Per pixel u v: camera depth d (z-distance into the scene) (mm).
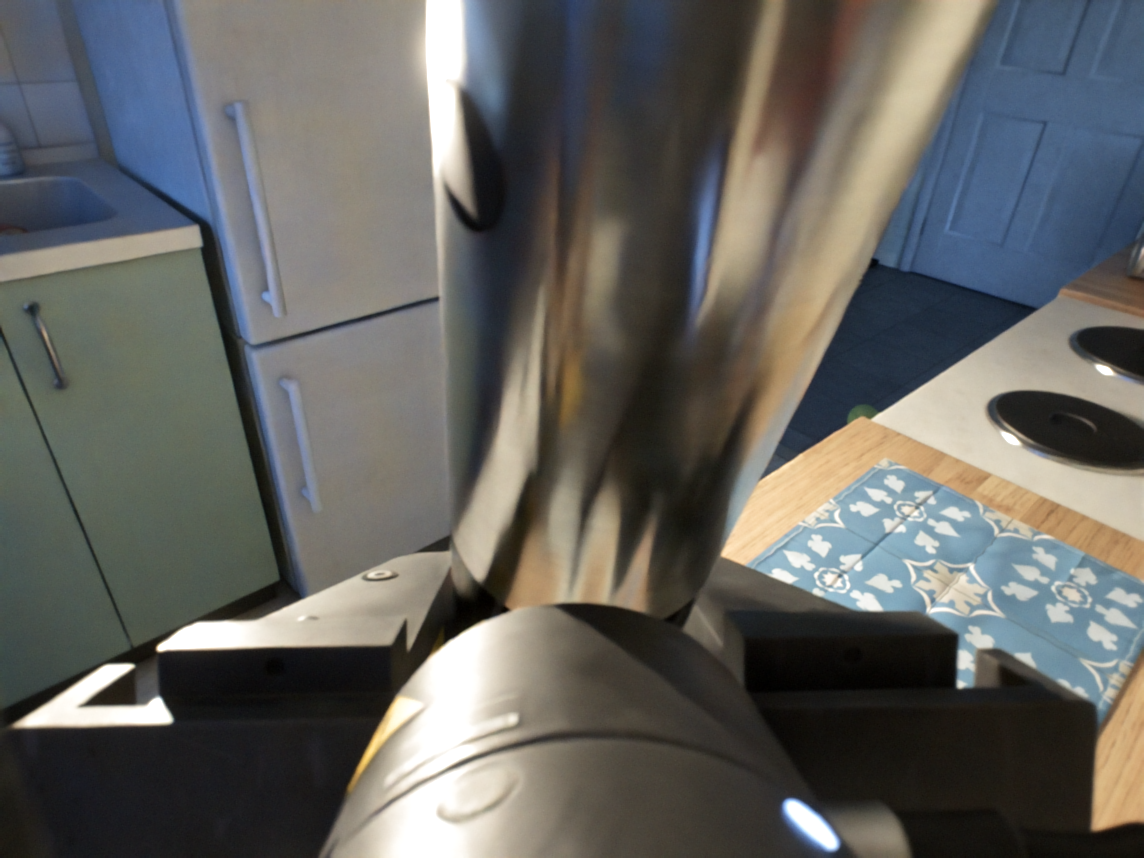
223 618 1620
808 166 57
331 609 145
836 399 2636
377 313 1456
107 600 1346
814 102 53
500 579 116
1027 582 536
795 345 76
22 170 1400
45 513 1208
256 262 1226
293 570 1631
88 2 1317
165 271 1180
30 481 1173
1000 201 3453
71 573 1279
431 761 64
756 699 103
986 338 3168
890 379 2791
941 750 102
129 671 113
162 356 1232
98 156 1536
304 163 1212
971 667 466
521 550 106
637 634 88
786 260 65
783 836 52
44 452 1169
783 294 68
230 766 96
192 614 1482
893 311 3390
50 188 1398
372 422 1531
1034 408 767
